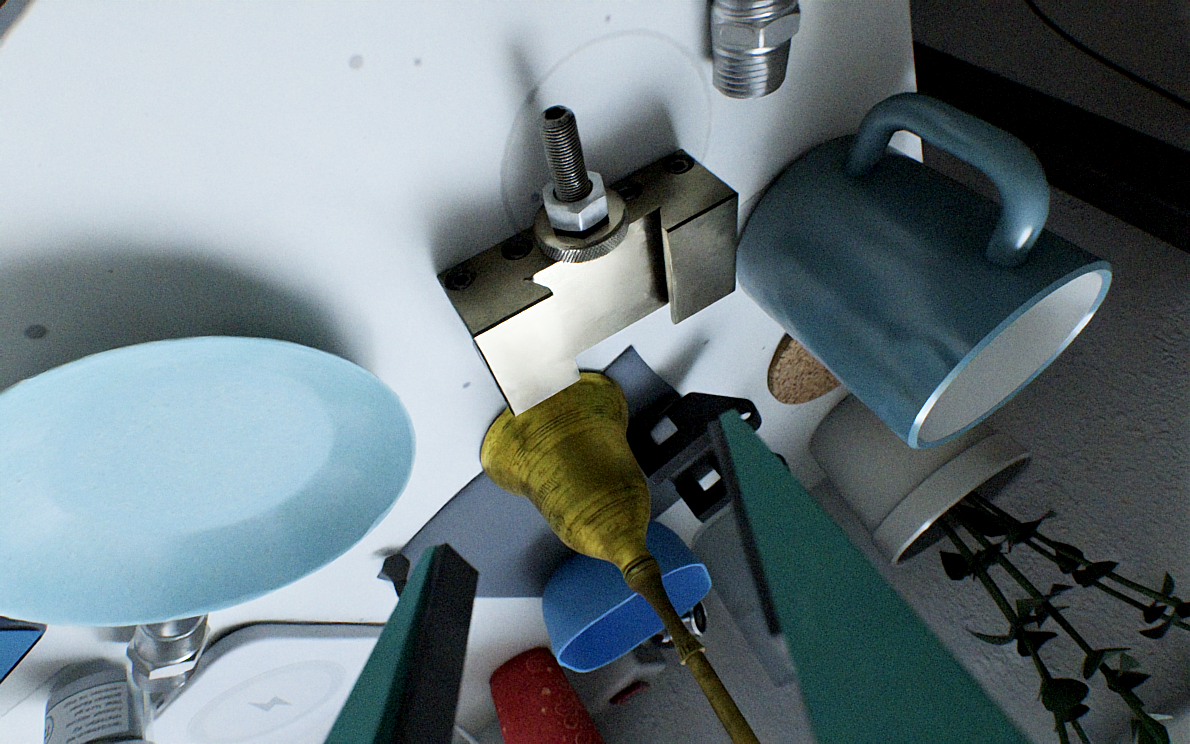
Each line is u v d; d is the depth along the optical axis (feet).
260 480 0.658
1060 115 1.503
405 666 0.264
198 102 0.420
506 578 1.127
